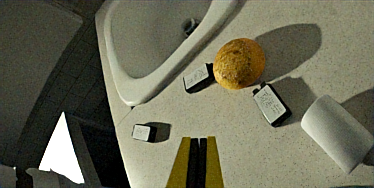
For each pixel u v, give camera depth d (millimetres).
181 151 60
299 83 274
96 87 1195
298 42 291
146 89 444
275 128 276
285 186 242
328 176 214
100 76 1160
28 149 1282
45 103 1121
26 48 788
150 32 752
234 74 305
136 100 454
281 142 265
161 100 425
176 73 424
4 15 660
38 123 1185
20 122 999
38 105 1109
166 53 676
